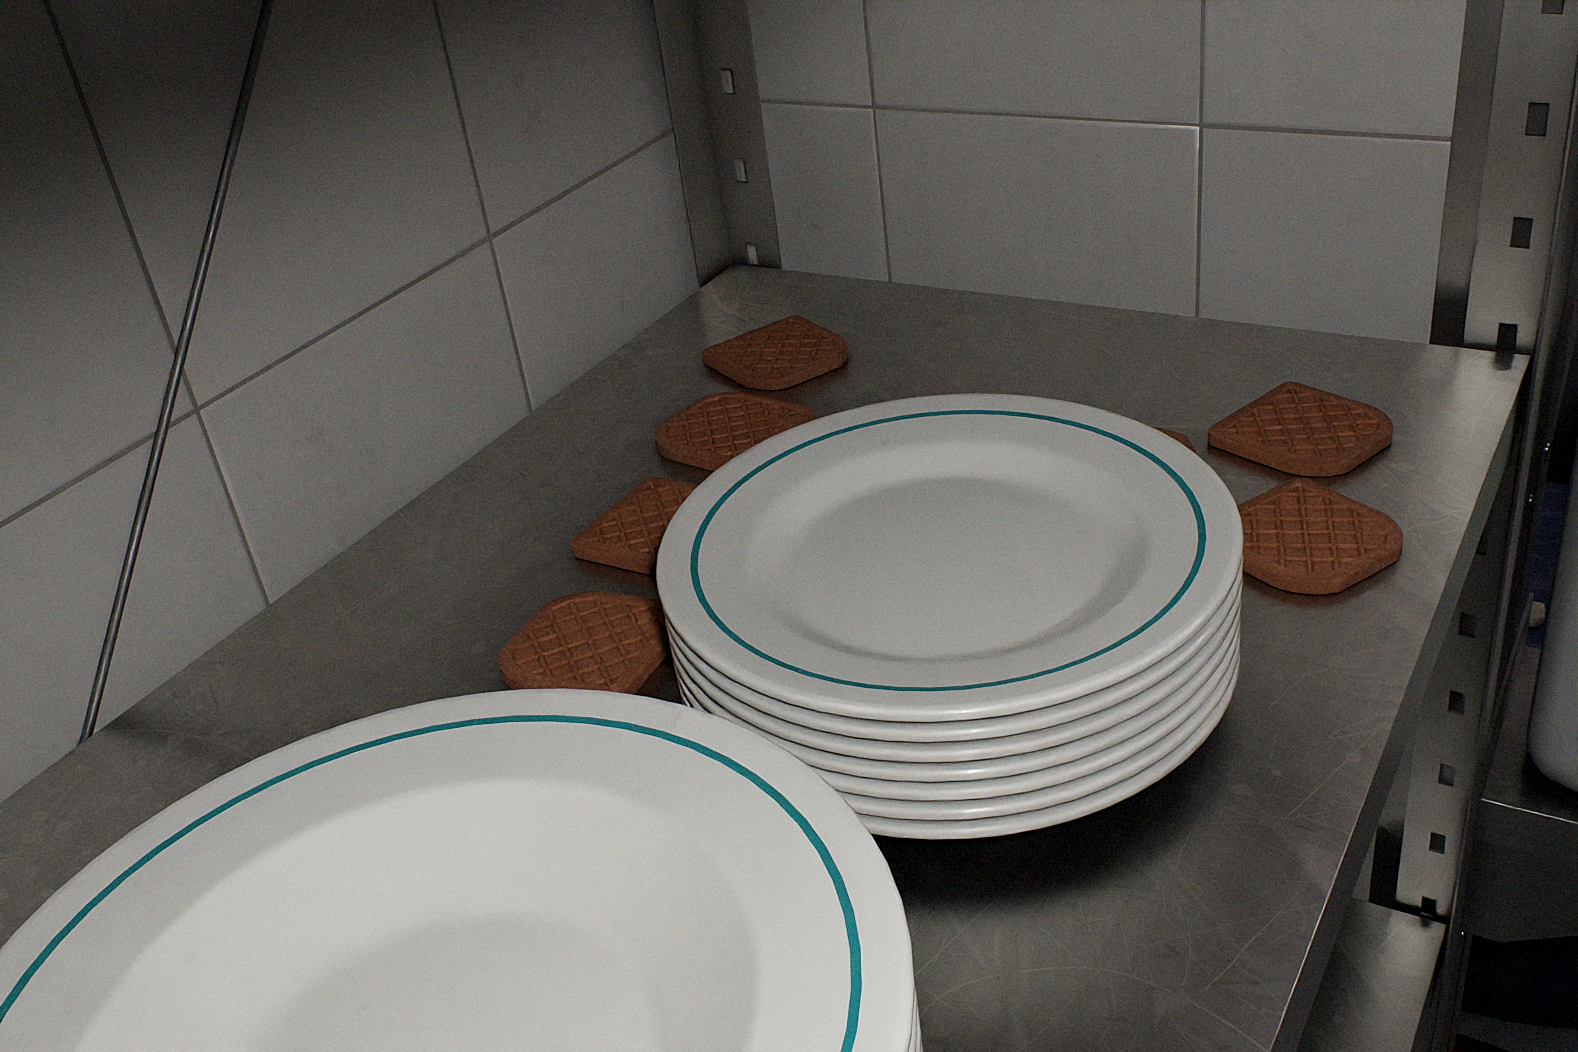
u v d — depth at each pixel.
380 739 0.428
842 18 0.812
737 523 0.526
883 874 0.359
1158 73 0.741
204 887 0.389
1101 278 0.813
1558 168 0.642
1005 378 0.725
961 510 0.533
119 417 0.572
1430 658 0.550
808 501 0.543
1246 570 0.569
